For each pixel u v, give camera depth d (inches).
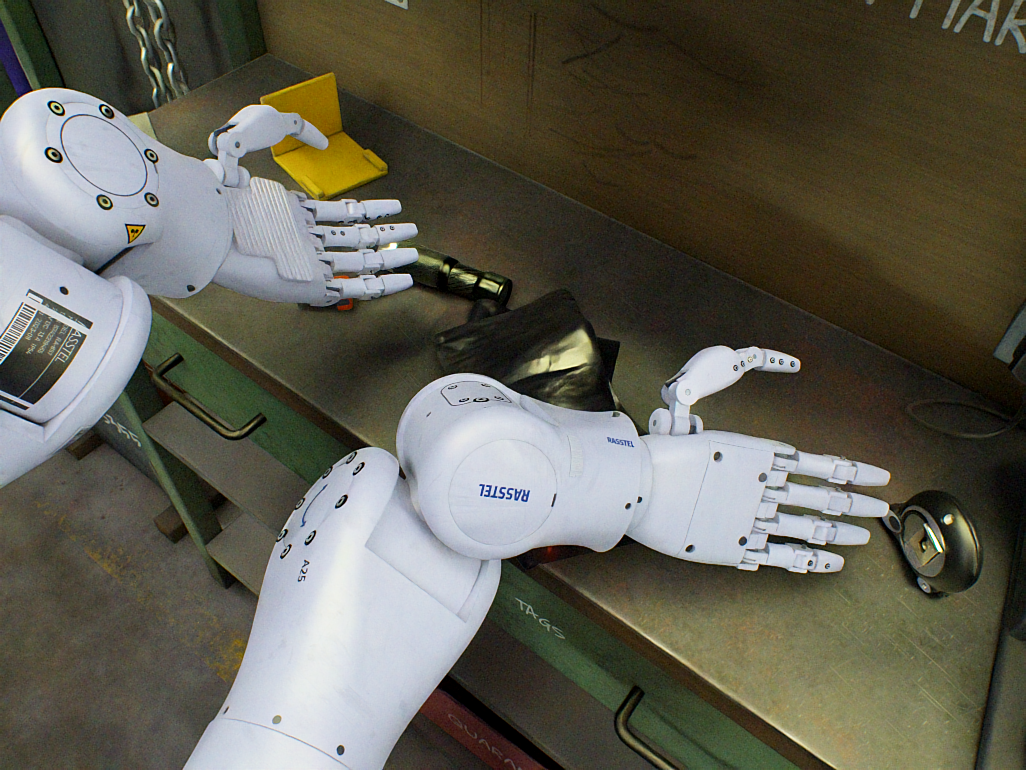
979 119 20.84
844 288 26.35
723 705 20.08
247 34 36.66
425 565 16.07
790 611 20.82
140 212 14.97
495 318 26.05
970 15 19.57
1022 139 20.50
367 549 15.00
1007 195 21.53
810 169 24.56
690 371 18.65
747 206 26.74
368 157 32.23
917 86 21.28
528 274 28.70
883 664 19.99
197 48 42.60
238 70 36.93
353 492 15.56
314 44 35.47
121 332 14.05
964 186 22.07
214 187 17.27
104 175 14.60
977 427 24.83
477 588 16.48
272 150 32.12
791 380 25.85
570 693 34.59
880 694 19.52
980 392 25.57
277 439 30.52
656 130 27.15
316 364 25.75
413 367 25.77
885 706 19.34
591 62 27.12
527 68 28.95
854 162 23.58
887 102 21.99
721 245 28.37
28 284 13.16
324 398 24.87
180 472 47.56
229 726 13.44
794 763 19.61
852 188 24.10
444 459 15.05
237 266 18.72
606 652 23.69
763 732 19.64
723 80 24.56
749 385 25.67
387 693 14.48
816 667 19.90
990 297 23.50
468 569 16.67
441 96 32.53
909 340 26.02
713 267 29.20
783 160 24.94
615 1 25.20
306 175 31.28
